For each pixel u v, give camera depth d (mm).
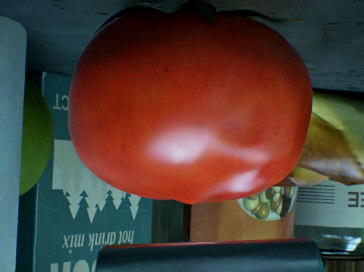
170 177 218
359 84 475
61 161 493
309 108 232
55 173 489
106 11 286
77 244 508
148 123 213
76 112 225
